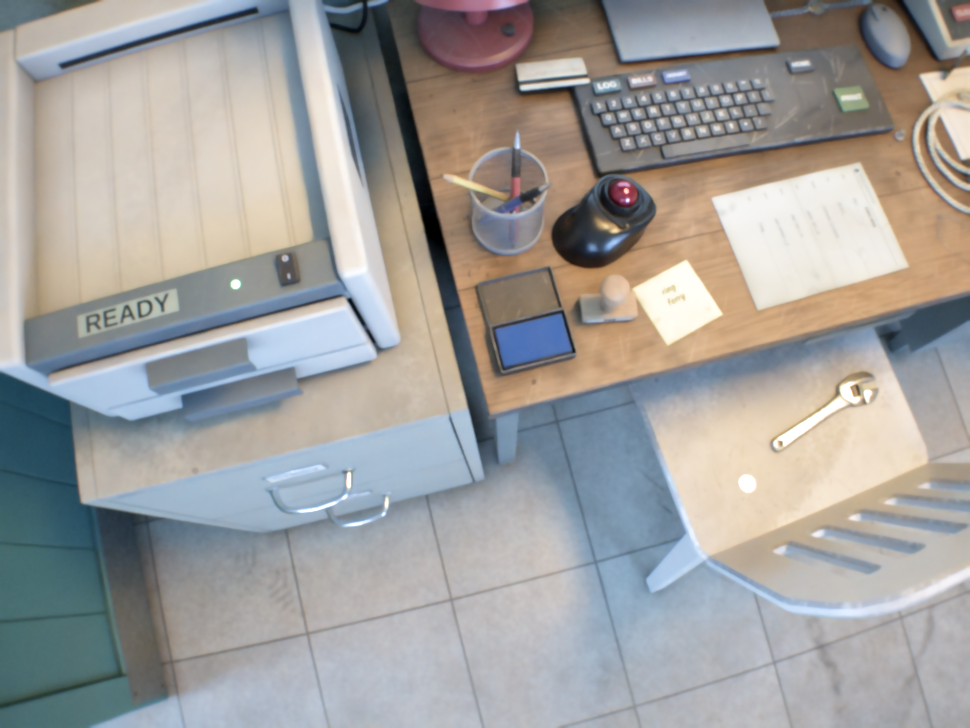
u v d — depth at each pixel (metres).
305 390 0.838
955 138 0.885
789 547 0.972
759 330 0.817
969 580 1.462
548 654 1.430
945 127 0.891
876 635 1.435
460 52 0.890
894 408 1.111
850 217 0.854
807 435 1.100
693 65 0.892
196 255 0.676
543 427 1.549
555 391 0.798
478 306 0.823
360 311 0.719
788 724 1.391
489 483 1.518
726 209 0.855
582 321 0.809
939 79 0.909
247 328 0.661
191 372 0.657
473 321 0.818
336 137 0.665
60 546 1.196
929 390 1.572
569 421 1.552
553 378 0.802
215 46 0.740
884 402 1.114
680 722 1.395
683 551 1.193
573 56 0.911
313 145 0.670
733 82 0.879
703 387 1.119
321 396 0.836
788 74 0.891
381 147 0.920
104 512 1.365
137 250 0.678
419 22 0.906
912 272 0.838
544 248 0.841
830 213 0.855
